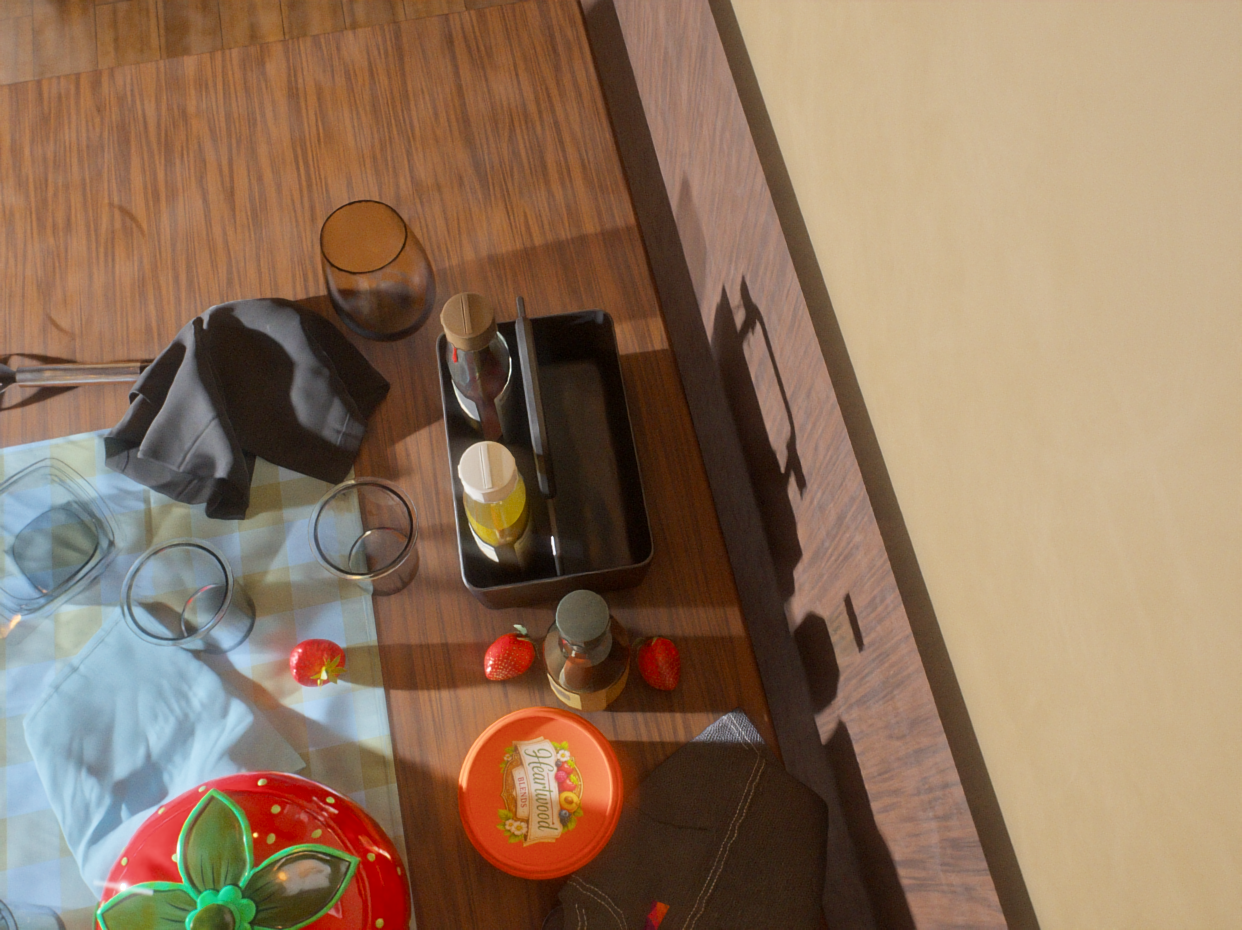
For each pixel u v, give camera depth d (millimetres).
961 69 428
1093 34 337
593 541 898
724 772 831
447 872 805
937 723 566
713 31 742
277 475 921
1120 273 348
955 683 567
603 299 989
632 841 780
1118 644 396
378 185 1034
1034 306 408
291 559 893
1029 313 413
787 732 982
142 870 661
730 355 900
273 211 1022
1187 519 339
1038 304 405
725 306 881
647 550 839
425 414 945
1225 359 306
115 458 921
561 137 1057
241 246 1007
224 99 1070
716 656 867
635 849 778
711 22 742
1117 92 331
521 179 1038
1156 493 353
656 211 1125
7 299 984
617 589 873
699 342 1030
